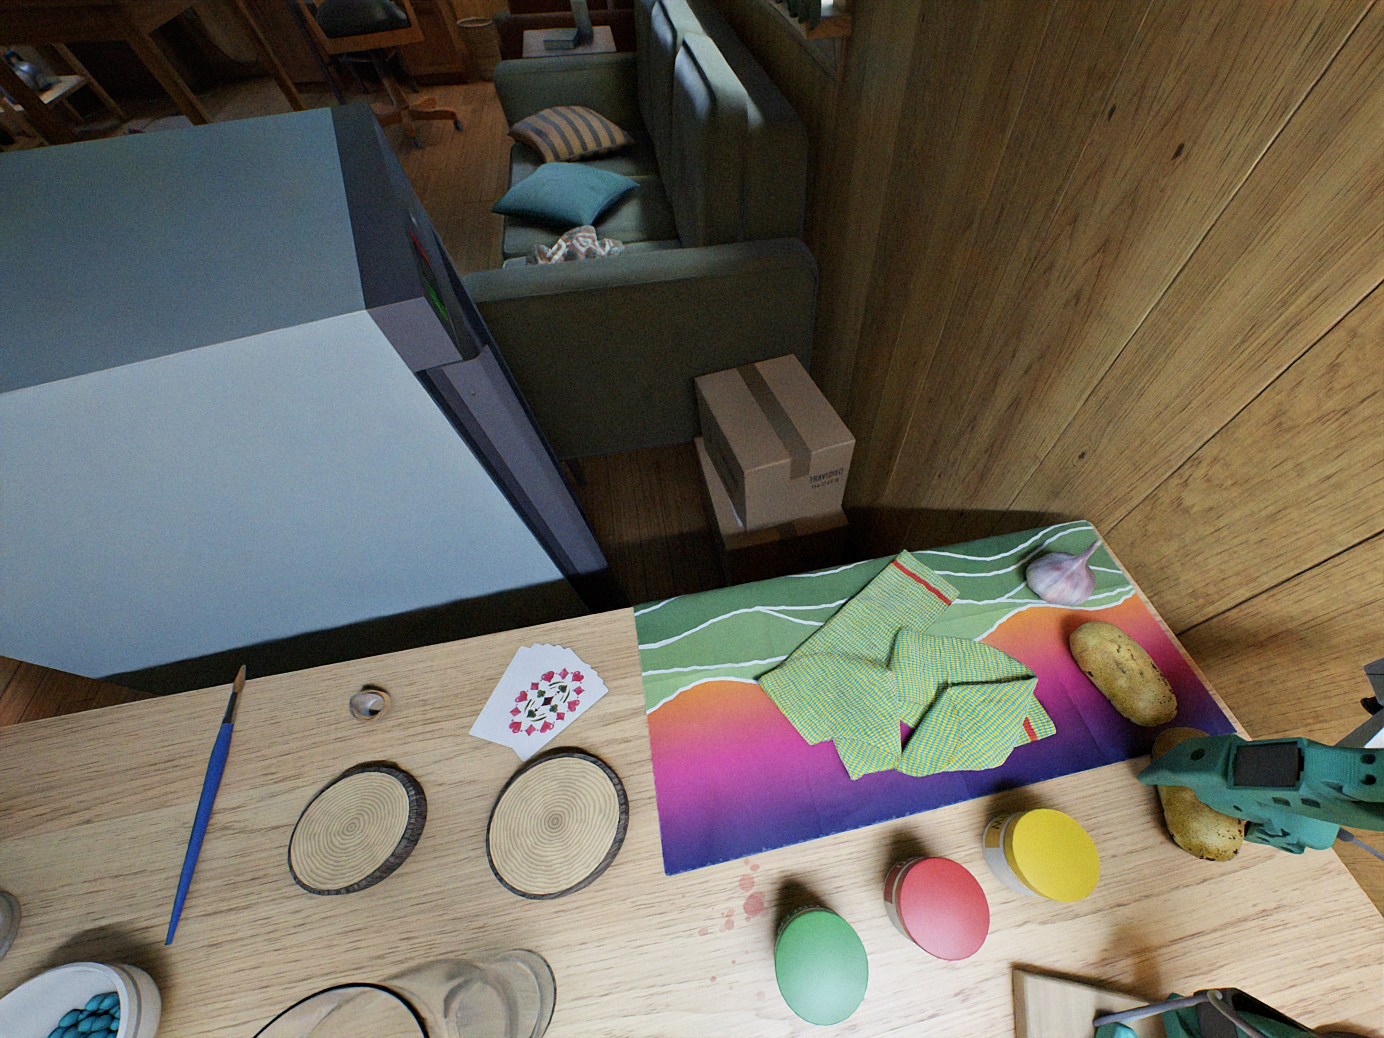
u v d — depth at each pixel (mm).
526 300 973
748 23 1290
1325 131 284
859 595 425
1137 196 396
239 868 324
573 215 1364
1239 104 320
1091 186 434
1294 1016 285
